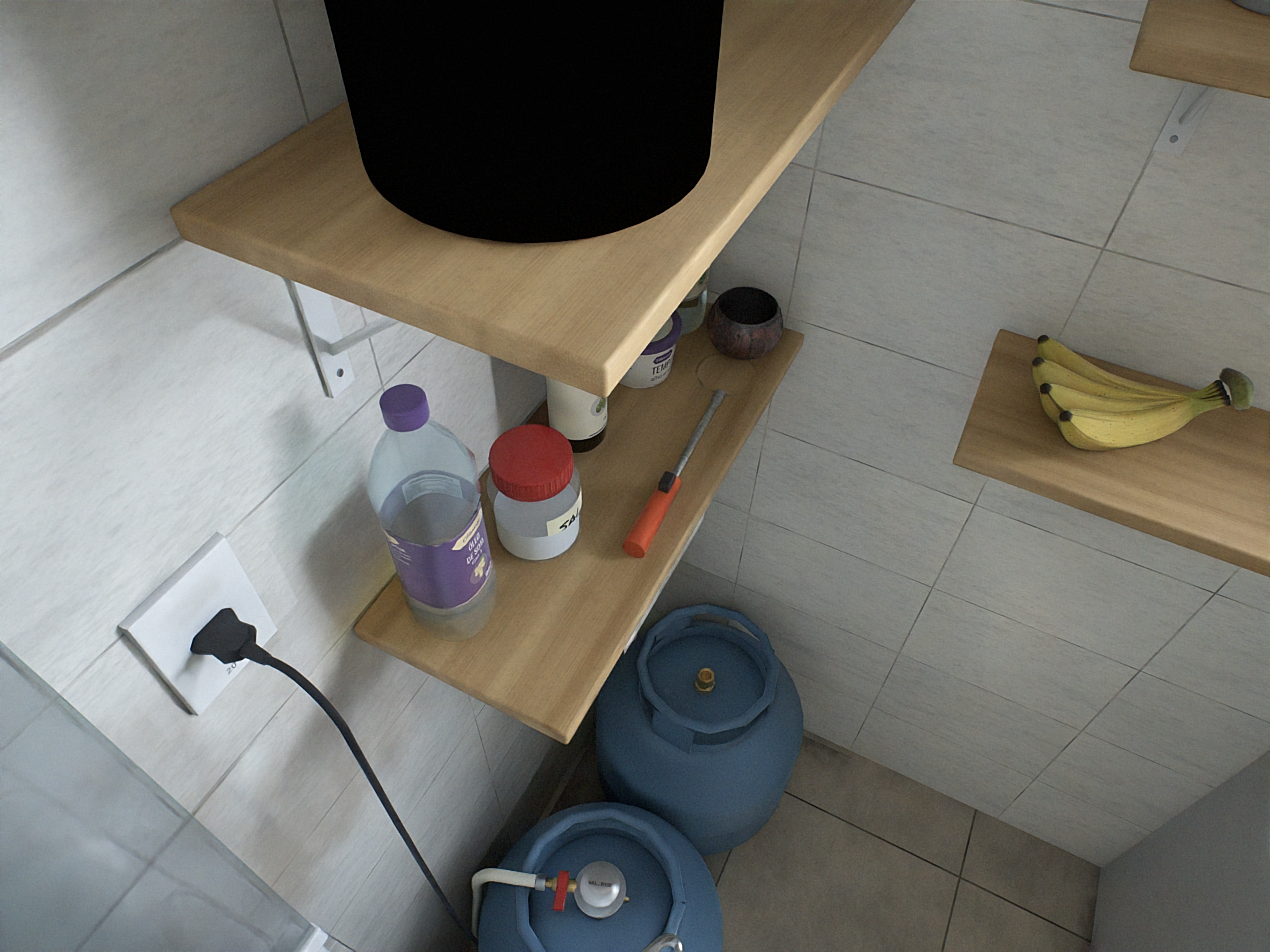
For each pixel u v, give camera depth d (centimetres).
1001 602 123.5
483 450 86.9
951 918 153.0
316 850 85.3
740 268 104.9
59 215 39.7
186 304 47.8
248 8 44.7
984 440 82.2
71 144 39.0
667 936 64.5
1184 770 130.0
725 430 93.1
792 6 64.6
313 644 71.6
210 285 48.8
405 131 39.5
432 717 99.5
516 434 76.5
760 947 149.1
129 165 41.9
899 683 149.2
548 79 36.3
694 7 37.9
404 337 67.6
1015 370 89.1
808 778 169.2
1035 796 153.6
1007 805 160.0
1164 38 52.7
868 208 91.7
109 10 38.5
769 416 119.7
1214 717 119.4
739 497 134.8
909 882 156.8
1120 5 69.6
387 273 41.1
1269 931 103.3
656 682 140.8
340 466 66.1
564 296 40.3
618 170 40.7
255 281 51.7
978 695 141.1
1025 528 112.0
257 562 61.3
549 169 39.4
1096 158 78.0
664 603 167.4
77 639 49.3
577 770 169.0
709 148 46.9
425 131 38.9
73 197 40.0
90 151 39.9
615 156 40.0
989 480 109.3
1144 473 80.0
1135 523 77.3
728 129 51.5
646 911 117.6
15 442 41.7
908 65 80.1
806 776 169.5
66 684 49.8
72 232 40.5
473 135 38.3
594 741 173.0
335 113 51.4
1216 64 51.9
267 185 45.9
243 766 68.7
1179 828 135.2
